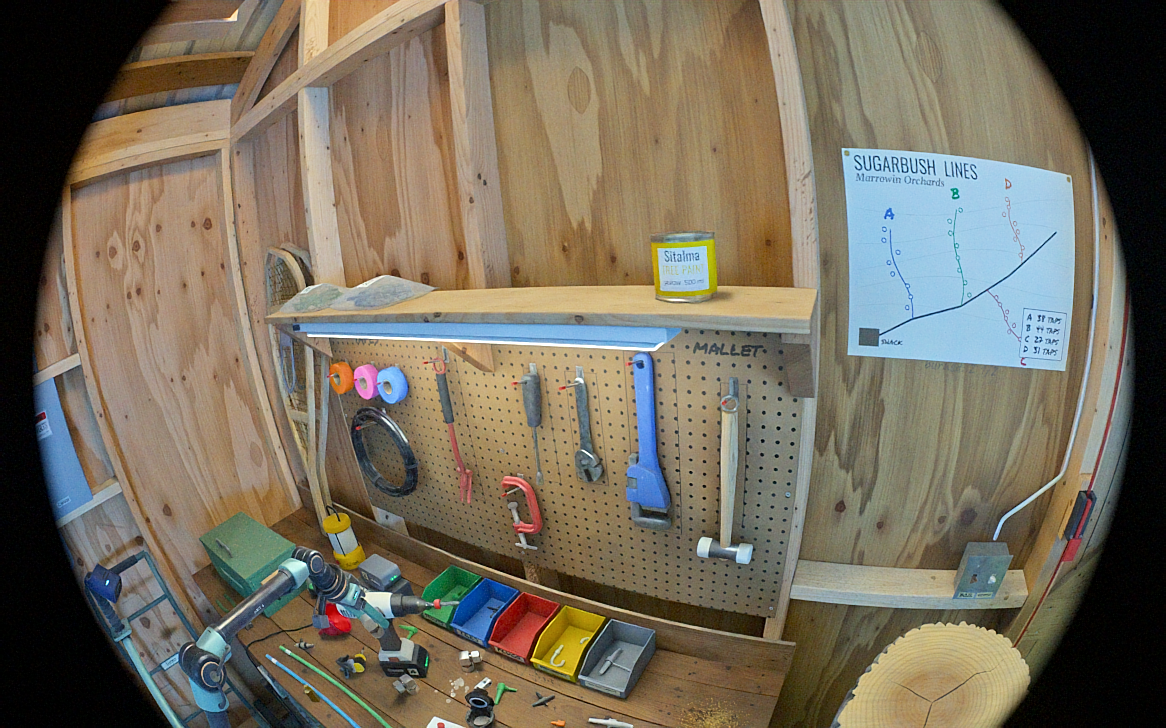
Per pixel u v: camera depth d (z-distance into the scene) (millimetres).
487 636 1096
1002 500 665
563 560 1112
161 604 1198
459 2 795
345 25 1055
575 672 972
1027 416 608
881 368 743
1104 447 453
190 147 1225
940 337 672
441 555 1354
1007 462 647
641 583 1021
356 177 1192
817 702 1012
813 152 691
